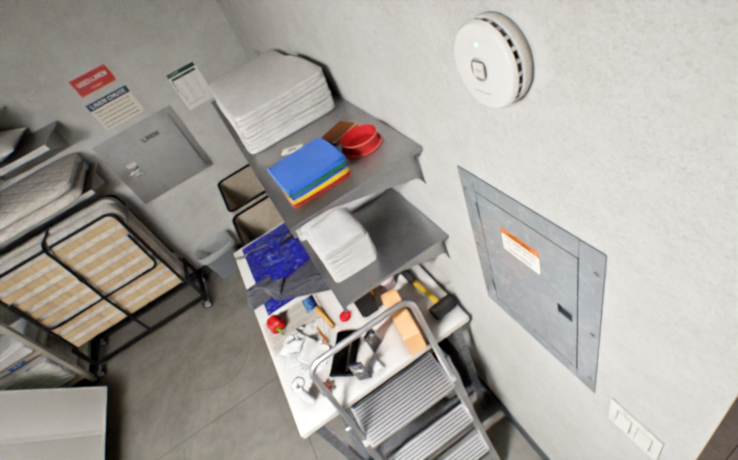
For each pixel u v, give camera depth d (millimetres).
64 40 2528
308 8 1194
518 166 703
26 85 2554
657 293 578
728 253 442
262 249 2277
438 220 1262
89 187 2605
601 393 937
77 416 2653
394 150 1060
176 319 3525
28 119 2643
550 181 648
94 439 2574
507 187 777
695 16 342
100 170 2982
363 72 1098
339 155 1031
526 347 1218
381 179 1098
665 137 429
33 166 2784
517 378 1513
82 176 2648
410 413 1551
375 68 1010
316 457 2278
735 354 516
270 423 2522
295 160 1092
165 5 2668
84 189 2611
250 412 2626
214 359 3051
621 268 616
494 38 517
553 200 670
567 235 685
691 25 348
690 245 480
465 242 1160
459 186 972
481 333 1601
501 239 925
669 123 416
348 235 1214
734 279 454
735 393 556
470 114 743
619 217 558
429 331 1462
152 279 3176
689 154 417
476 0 560
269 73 1449
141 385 3124
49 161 2811
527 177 698
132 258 2994
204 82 2999
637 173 488
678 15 353
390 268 1237
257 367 2860
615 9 398
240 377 2850
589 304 750
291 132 1337
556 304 869
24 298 2816
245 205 2983
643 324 648
